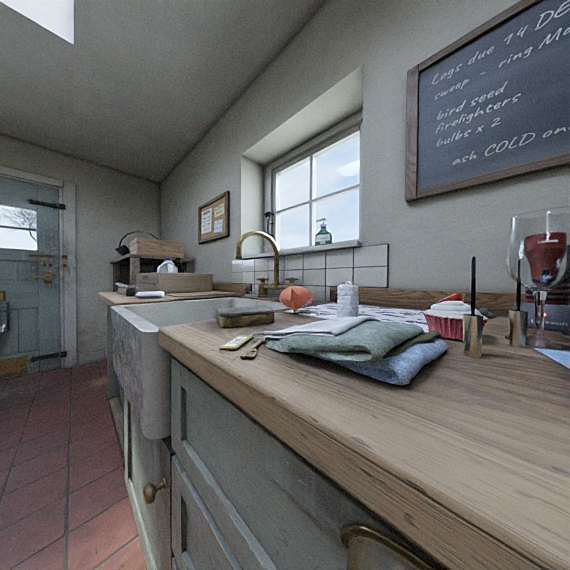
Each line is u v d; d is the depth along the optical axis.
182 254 1.550
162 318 0.729
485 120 0.455
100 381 1.461
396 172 0.590
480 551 0.067
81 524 0.613
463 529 0.070
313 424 0.114
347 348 0.155
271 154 1.131
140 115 1.275
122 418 1.022
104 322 1.866
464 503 0.071
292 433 0.125
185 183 1.696
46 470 0.783
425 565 0.093
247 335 0.266
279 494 0.173
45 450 0.875
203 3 0.756
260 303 0.804
